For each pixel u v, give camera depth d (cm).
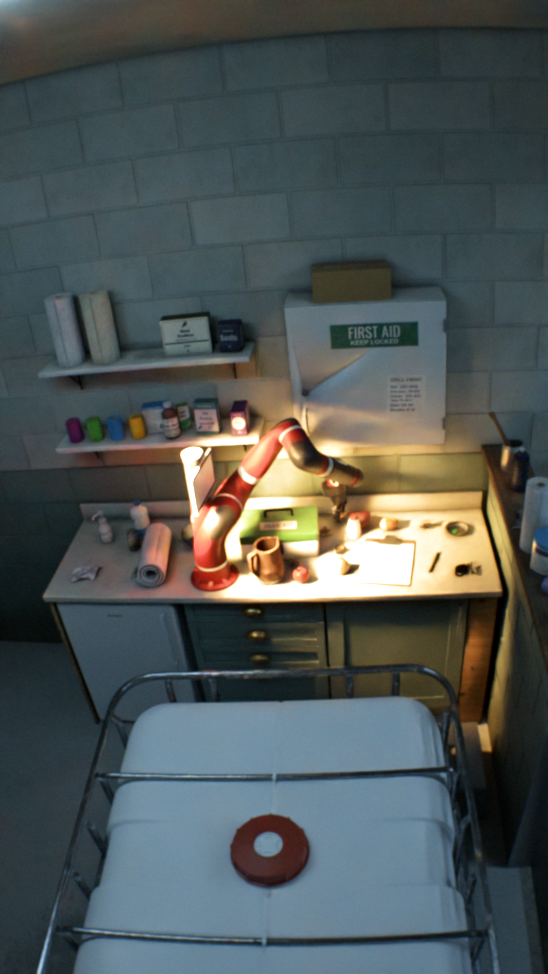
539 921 233.1
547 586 217.1
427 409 277.9
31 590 383.9
